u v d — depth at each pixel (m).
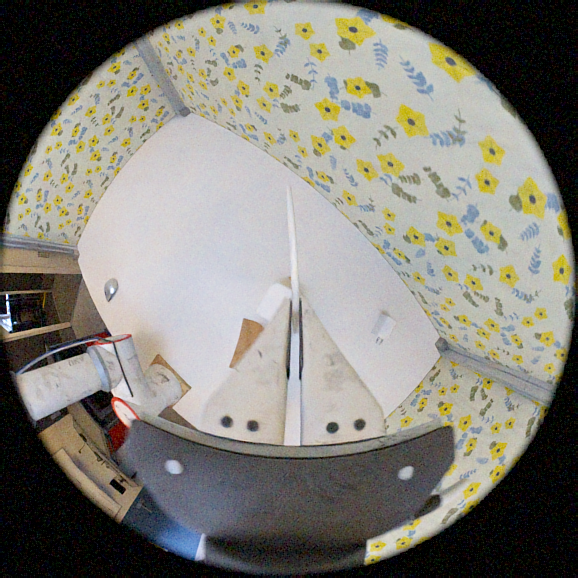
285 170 0.476
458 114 0.060
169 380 0.440
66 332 1.095
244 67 0.163
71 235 0.395
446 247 0.247
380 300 0.490
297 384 0.491
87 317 1.256
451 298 0.323
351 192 0.369
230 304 0.482
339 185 0.380
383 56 0.053
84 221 0.438
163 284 0.477
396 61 0.051
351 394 0.061
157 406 0.343
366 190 0.324
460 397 0.302
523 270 0.095
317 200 0.480
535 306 0.079
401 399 0.501
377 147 0.208
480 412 0.198
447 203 0.182
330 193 0.440
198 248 0.477
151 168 0.465
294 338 0.487
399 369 0.497
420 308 0.493
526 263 0.084
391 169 0.227
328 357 0.077
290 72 0.149
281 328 0.092
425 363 0.499
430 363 0.500
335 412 0.055
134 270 0.473
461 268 0.240
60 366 0.124
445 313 0.385
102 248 0.467
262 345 0.083
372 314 0.490
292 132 0.314
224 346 0.484
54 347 0.508
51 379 0.083
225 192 0.475
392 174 0.234
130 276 0.473
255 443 0.050
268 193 0.477
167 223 0.473
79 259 0.463
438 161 0.142
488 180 0.090
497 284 0.165
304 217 0.481
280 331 0.091
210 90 0.276
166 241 0.474
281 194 0.478
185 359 0.483
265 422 0.054
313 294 0.486
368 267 0.487
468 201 0.143
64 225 0.325
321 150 0.313
